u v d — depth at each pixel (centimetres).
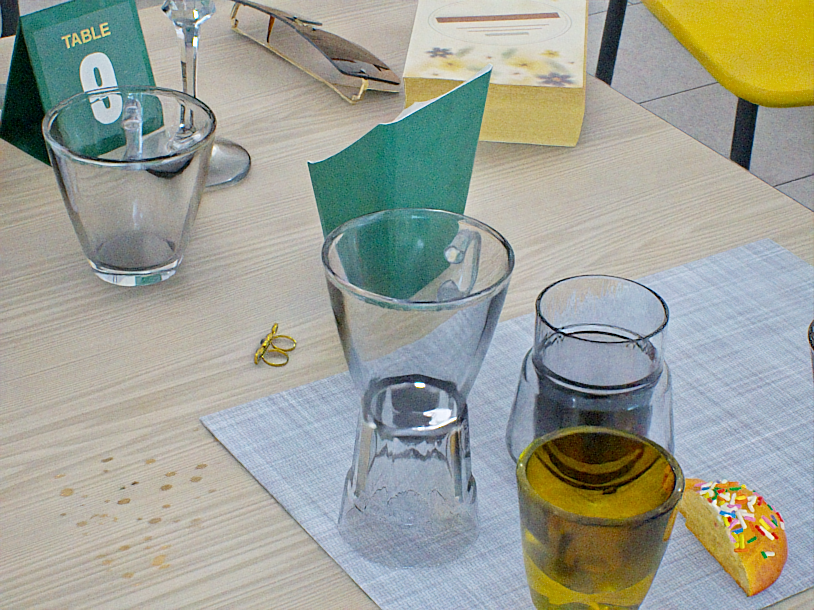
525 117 125.5
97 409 100.5
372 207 105.1
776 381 104.2
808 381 104.3
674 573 90.7
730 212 119.8
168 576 89.7
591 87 133.8
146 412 100.4
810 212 120.1
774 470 97.6
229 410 100.5
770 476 97.2
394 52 137.5
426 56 127.3
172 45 137.3
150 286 110.6
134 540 91.8
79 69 121.5
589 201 120.4
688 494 93.0
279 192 120.1
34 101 125.0
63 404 100.8
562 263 114.1
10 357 104.2
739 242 116.8
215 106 129.6
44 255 113.0
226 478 96.0
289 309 109.0
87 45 121.8
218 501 94.4
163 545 91.5
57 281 110.7
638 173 123.6
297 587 89.3
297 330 107.3
